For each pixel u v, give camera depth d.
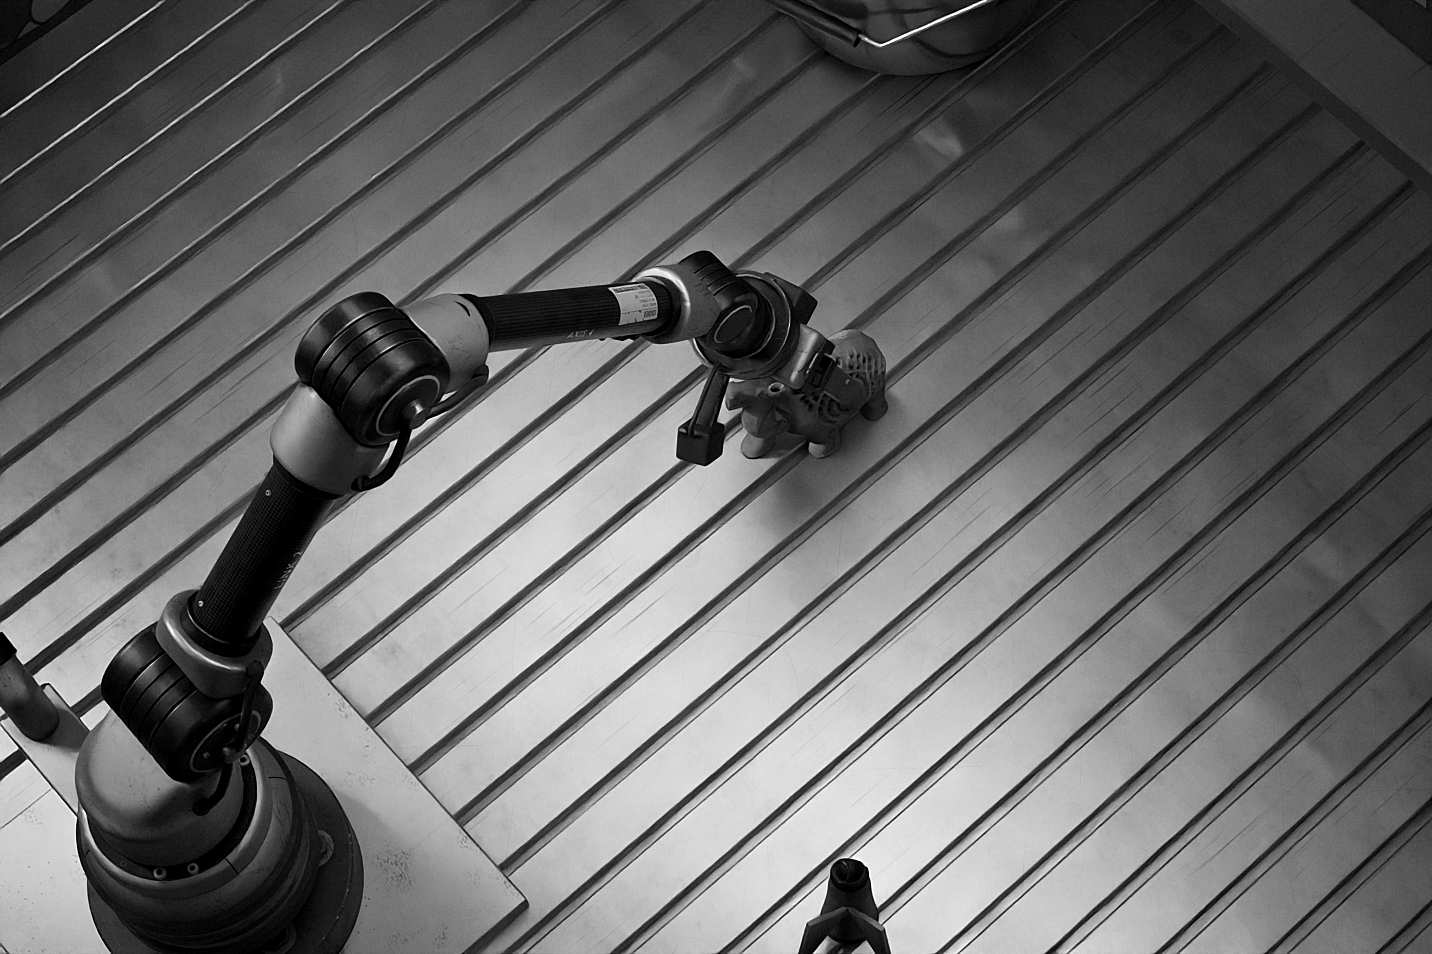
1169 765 1.909
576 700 1.949
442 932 1.865
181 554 2.024
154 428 2.068
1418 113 1.063
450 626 1.977
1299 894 1.867
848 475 2.013
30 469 2.045
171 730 1.587
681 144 2.138
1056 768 1.913
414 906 1.873
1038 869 1.895
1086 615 1.959
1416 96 1.066
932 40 2.069
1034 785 1.920
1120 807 1.899
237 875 1.719
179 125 2.175
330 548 2.007
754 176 2.130
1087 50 2.158
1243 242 2.085
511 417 2.045
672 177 2.127
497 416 2.046
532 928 1.881
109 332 2.091
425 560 2.000
